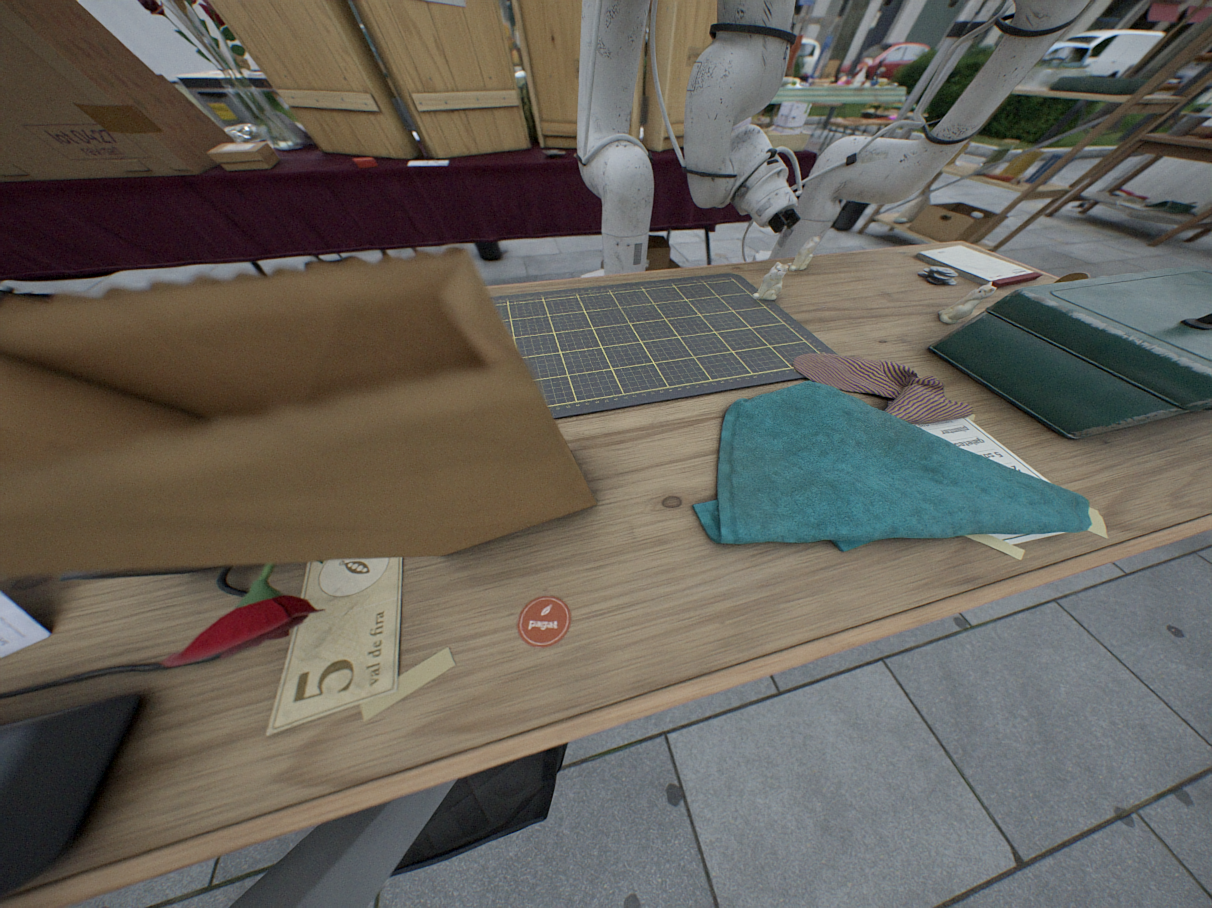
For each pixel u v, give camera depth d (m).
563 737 0.144
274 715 0.146
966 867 0.524
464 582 0.185
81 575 0.144
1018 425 0.270
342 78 0.740
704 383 0.294
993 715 0.646
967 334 0.300
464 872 0.516
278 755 0.139
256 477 0.056
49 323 0.065
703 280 0.427
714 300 0.393
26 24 0.536
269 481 0.059
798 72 5.695
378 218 0.908
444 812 0.314
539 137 0.986
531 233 1.049
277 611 0.141
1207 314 0.235
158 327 0.073
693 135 0.366
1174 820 0.560
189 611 0.174
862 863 0.526
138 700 0.147
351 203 0.865
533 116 0.982
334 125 0.846
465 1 0.703
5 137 0.641
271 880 0.134
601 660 0.162
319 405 0.112
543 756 0.352
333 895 0.131
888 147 0.397
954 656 0.709
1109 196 2.515
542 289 0.413
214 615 0.173
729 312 0.375
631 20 0.318
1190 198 2.417
